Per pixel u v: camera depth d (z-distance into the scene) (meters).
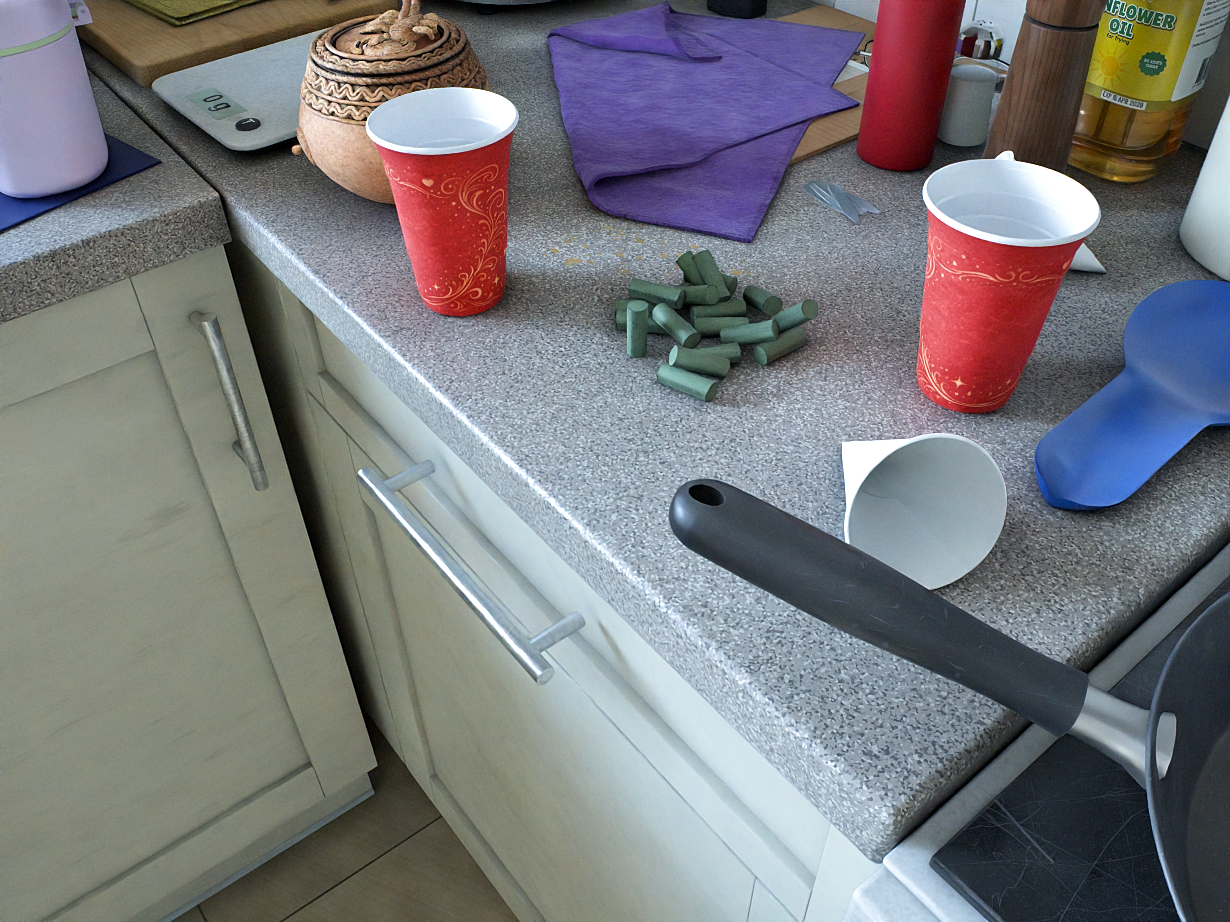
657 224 0.673
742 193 0.697
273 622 0.995
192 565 0.906
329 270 0.636
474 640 0.793
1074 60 0.618
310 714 1.103
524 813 0.903
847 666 0.414
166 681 0.959
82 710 0.913
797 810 0.484
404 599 0.915
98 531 0.827
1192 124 0.748
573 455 0.508
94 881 1.040
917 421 0.526
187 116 0.771
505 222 0.576
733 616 0.433
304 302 0.666
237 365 0.818
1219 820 0.367
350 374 0.756
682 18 0.948
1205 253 0.627
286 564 0.966
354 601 1.054
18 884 0.975
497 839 1.038
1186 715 0.372
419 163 0.521
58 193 0.707
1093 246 0.652
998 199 0.510
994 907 0.350
